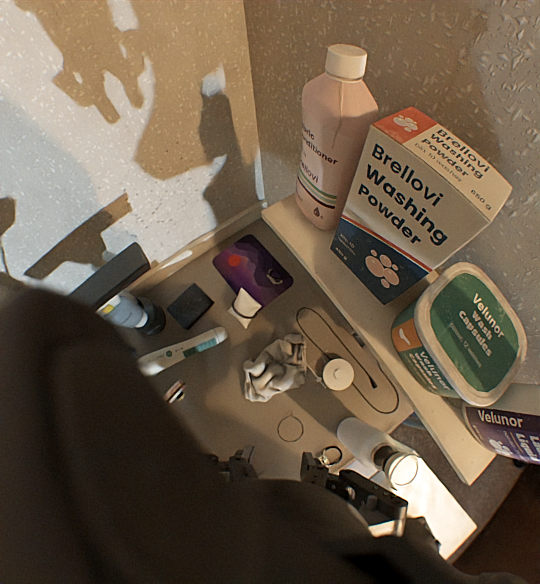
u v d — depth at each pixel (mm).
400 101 196
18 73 167
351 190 211
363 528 52
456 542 407
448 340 192
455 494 1071
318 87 171
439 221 148
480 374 177
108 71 240
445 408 242
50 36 159
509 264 189
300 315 662
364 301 296
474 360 182
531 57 77
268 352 599
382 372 590
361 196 205
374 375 592
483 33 92
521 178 137
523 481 953
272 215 347
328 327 645
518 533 712
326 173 241
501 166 148
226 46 299
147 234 564
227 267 723
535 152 115
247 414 587
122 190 424
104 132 312
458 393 180
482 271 228
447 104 157
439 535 427
